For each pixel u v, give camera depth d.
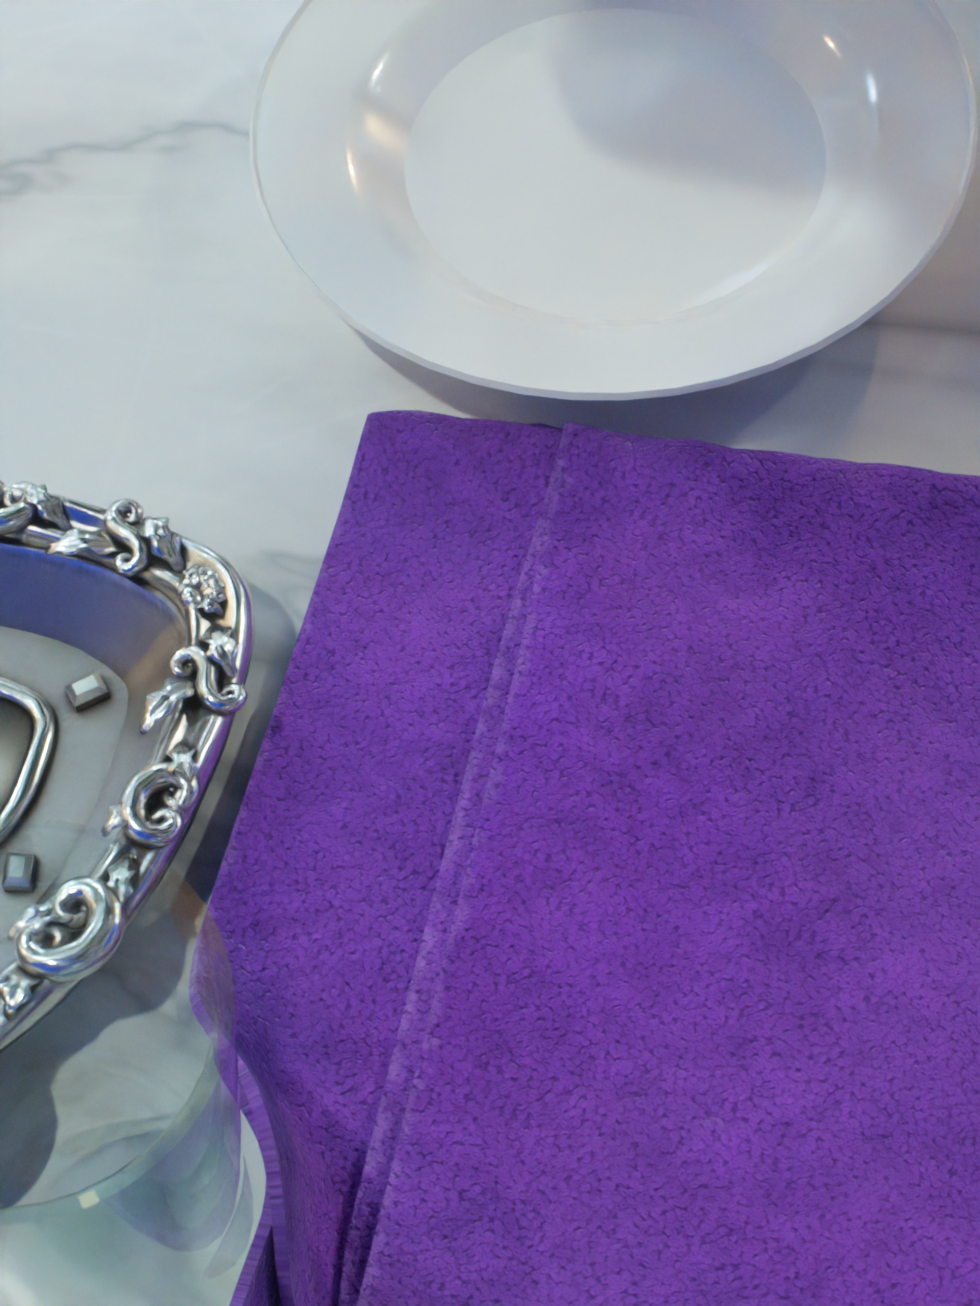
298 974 0.450
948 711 0.463
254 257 0.534
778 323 0.497
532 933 0.448
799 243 0.518
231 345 0.523
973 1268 0.414
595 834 0.456
